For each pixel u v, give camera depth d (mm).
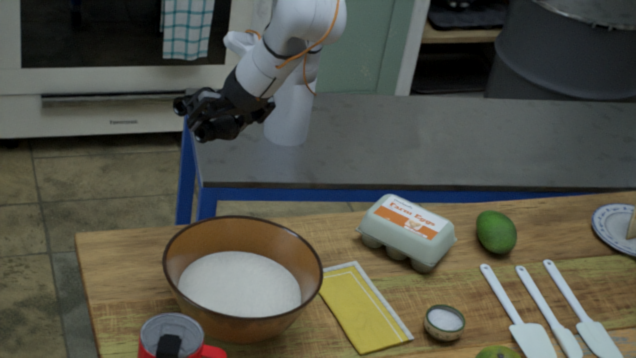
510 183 2165
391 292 1812
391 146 2214
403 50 3545
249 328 1552
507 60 3189
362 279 1819
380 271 1855
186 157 2349
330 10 1543
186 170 2369
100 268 1752
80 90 3203
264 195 2060
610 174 2252
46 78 3146
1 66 3080
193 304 1539
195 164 2129
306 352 1661
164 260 1607
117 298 1699
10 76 3107
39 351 2646
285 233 1719
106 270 1750
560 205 2113
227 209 3241
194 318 1576
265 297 1650
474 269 1900
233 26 3238
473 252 1942
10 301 2775
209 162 2065
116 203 3183
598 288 1909
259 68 1626
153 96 3270
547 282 1901
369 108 2330
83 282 1739
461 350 1720
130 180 3289
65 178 3247
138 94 3266
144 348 1427
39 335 2690
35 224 3047
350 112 2303
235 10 3208
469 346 1733
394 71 3584
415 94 3801
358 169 2124
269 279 1688
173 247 1651
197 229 1698
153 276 1755
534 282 1895
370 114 2309
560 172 2229
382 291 1811
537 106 2451
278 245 1726
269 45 1591
